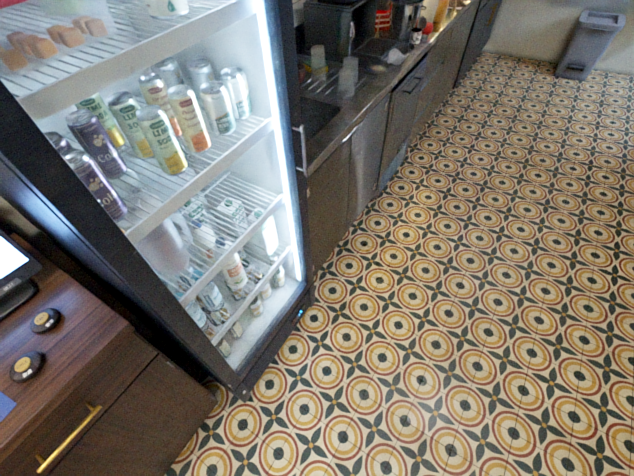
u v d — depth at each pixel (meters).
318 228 1.463
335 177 1.389
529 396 1.408
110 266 0.559
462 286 1.767
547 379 1.447
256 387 1.499
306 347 1.604
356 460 1.300
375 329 1.641
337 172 1.385
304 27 1.599
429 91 2.202
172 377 1.001
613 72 3.133
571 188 2.186
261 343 1.309
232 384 1.202
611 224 1.973
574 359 1.493
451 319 1.651
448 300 1.718
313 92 1.412
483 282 1.774
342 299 1.759
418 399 1.426
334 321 1.682
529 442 1.305
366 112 1.312
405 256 1.914
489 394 1.422
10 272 0.749
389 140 1.829
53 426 0.688
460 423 1.359
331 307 1.733
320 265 1.713
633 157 2.346
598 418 1.341
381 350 1.572
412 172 2.386
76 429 0.705
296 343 1.619
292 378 1.514
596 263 1.807
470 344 1.565
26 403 0.634
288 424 1.395
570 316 1.624
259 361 1.360
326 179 1.315
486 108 2.869
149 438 1.031
